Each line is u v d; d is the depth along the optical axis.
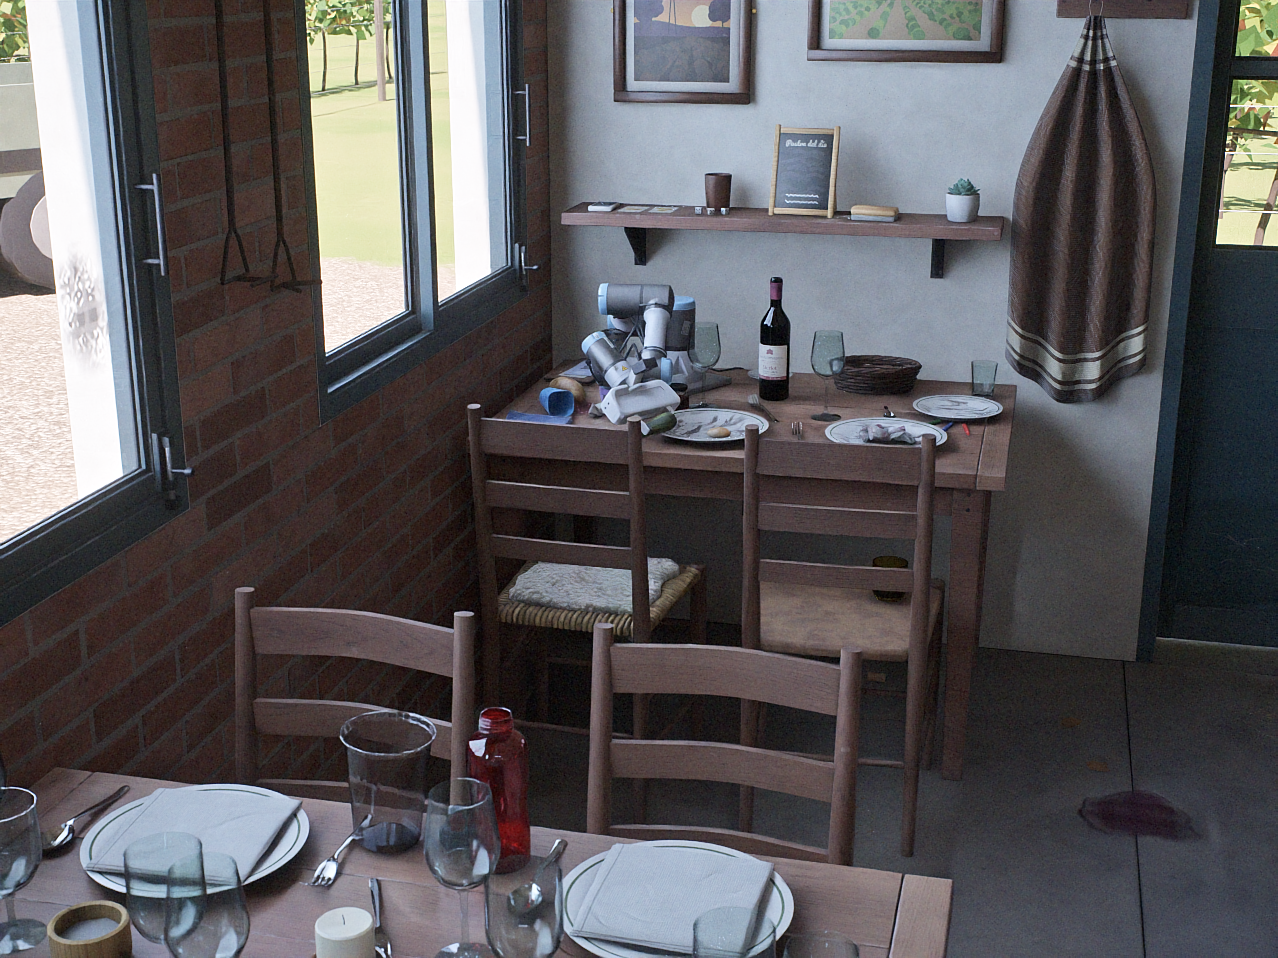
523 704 4.035
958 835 3.562
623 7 4.238
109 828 2.053
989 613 4.496
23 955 1.829
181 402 2.618
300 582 3.105
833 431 3.753
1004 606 4.480
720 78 4.241
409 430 3.589
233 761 2.885
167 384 2.572
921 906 1.921
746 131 4.275
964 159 4.164
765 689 2.254
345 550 3.294
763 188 4.307
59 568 2.321
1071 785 3.775
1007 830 3.581
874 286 4.311
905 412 3.989
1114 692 4.249
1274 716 4.116
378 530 3.449
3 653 2.208
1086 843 3.529
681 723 4.083
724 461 3.647
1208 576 4.499
